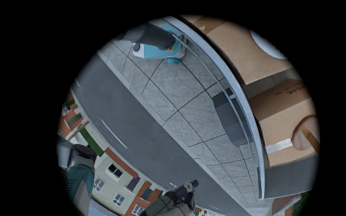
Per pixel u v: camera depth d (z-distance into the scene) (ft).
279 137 0.668
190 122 3.752
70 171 0.204
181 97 3.036
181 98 3.068
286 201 2.565
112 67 2.471
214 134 3.725
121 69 2.560
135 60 2.168
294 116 0.433
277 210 4.234
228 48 0.310
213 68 1.914
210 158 5.023
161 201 0.302
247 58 0.310
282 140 0.665
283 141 0.663
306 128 0.358
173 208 0.296
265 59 0.247
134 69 2.516
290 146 0.636
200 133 3.987
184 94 2.907
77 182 0.187
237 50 0.297
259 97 0.953
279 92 0.619
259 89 0.973
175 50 1.335
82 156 0.408
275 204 5.495
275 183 1.592
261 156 0.784
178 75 2.419
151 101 3.616
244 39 0.209
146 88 3.154
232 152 4.037
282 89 0.588
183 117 3.696
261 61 0.274
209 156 4.926
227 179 6.104
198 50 1.598
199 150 4.875
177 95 3.024
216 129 3.505
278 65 0.220
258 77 0.372
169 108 3.599
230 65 0.462
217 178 6.527
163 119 4.205
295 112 0.406
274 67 0.250
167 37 0.927
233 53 0.327
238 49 0.288
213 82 2.250
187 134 4.344
